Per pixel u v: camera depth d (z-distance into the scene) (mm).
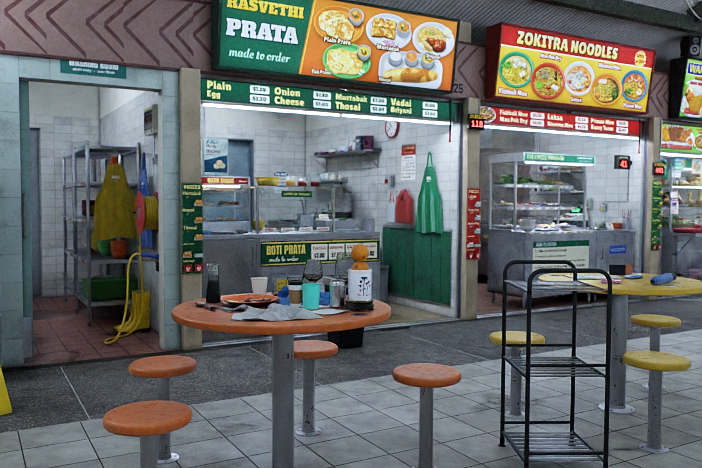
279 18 5447
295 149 9742
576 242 7789
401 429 3504
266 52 5448
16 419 3630
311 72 5675
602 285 3561
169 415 2317
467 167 6660
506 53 6673
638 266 8272
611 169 8591
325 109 6017
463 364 4912
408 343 5628
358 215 8530
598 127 7794
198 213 5308
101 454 3138
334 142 9048
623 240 8197
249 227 5974
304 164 9825
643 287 3486
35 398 4015
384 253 8005
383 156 7994
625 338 3823
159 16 5161
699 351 5385
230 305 2813
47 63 4805
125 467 2987
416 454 3159
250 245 5787
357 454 3155
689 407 3909
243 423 3585
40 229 8190
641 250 8227
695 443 3324
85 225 8361
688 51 8172
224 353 5223
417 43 6136
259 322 2424
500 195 10380
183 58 5266
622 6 6986
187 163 5259
